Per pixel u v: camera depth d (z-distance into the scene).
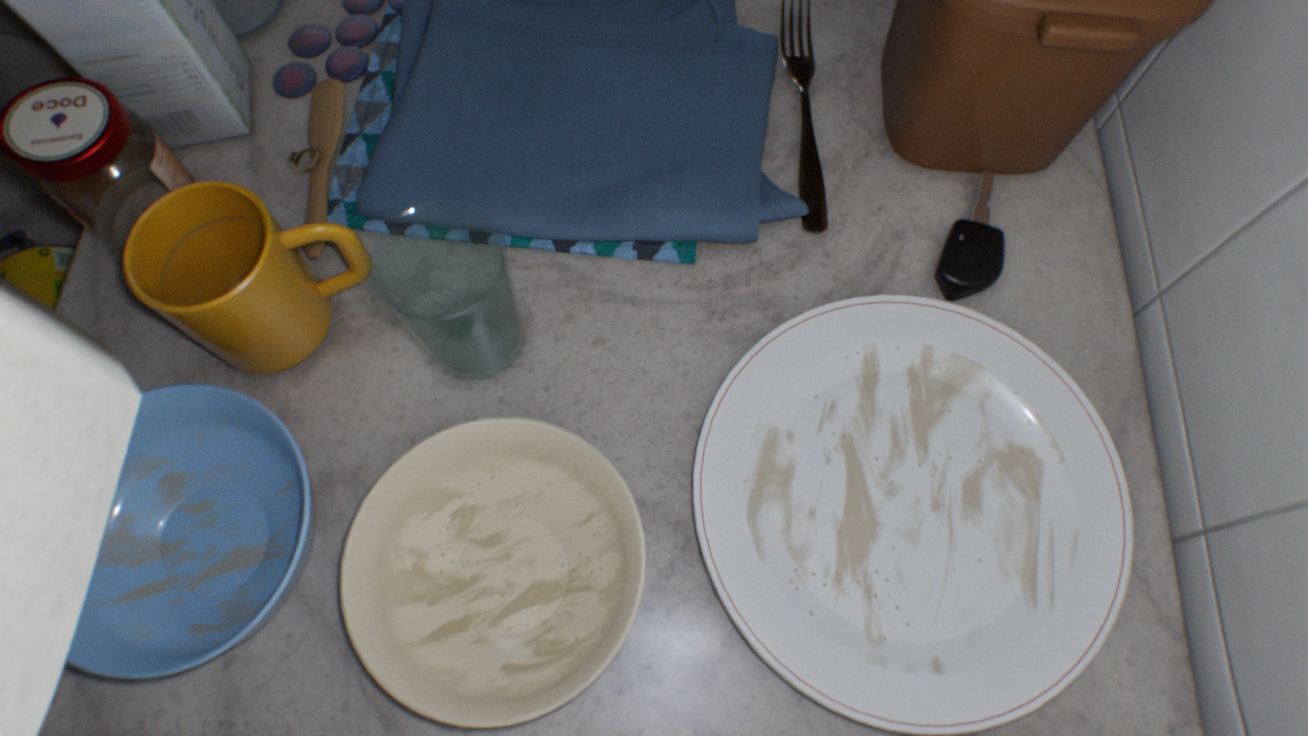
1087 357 0.506
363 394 0.490
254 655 0.434
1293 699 0.380
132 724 0.420
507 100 0.560
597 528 0.444
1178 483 0.471
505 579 0.444
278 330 0.456
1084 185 0.554
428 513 0.444
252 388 0.491
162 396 0.428
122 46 0.467
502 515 0.456
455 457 0.437
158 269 0.442
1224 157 0.441
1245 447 0.415
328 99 0.565
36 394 0.153
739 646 0.440
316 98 0.567
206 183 0.432
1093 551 0.426
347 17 0.595
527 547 0.451
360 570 0.403
